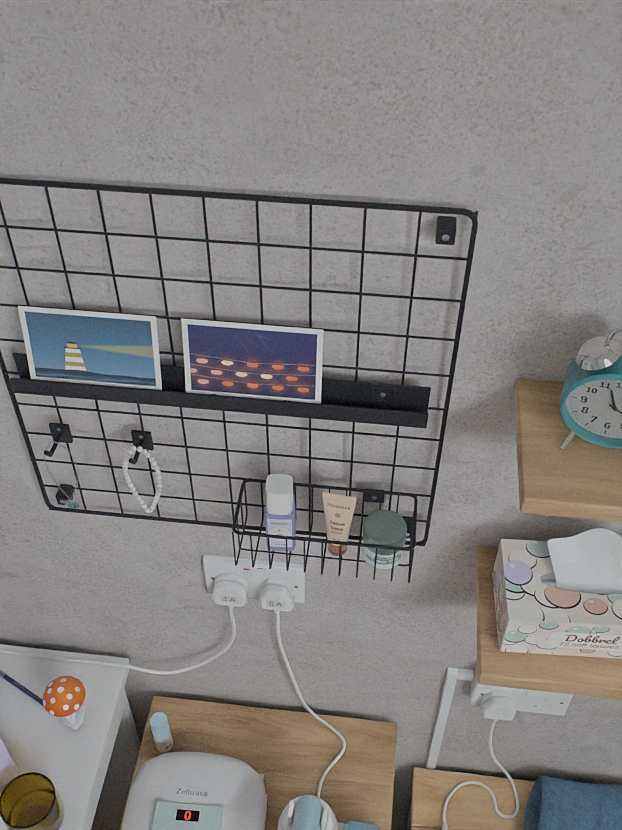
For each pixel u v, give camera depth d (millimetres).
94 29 758
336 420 994
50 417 1116
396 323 946
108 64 779
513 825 1591
